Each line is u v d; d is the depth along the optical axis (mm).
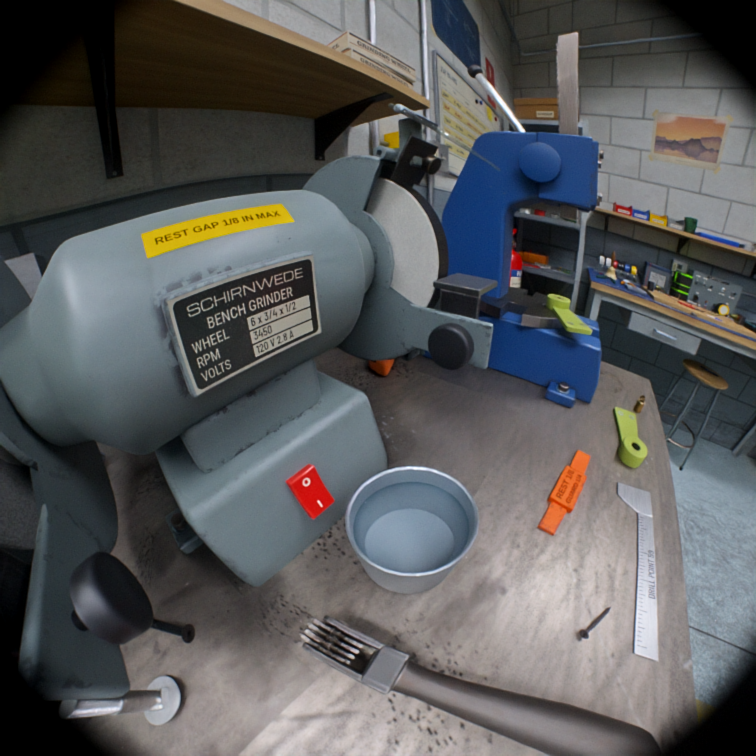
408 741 60
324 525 180
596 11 514
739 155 487
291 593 139
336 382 215
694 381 1133
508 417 286
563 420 274
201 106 223
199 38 107
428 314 202
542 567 143
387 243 195
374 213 208
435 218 192
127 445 84
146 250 75
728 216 651
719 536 608
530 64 897
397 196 188
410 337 222
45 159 118
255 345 115
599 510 170
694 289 887
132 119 170
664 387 1324
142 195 236
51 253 163
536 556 151
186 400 102
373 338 247
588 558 138
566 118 183
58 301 50
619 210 1008
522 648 97
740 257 682
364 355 264
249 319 108
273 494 148
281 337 125
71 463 80
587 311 1548
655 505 155
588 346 269
